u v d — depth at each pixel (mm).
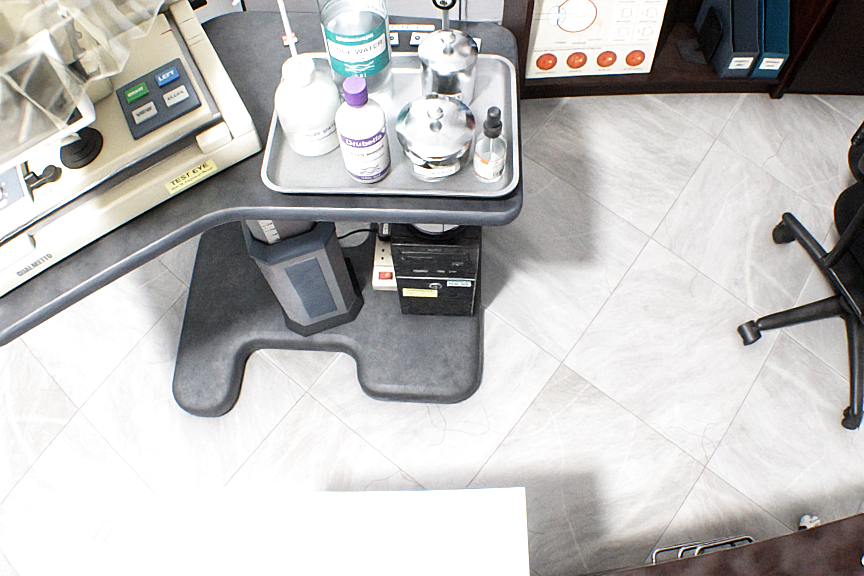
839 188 1801
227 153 855
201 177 864
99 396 1581
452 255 1257
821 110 1927
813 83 1834
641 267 1702
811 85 1844
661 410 1545
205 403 1499
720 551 720
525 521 742
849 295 1193
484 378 1590
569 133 1881
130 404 1573
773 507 1432
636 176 1818
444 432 1538
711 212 1767
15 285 809
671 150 1855
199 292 1615
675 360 1596
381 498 757
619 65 1833
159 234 851
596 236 1742
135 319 1668
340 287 1433
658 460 1495
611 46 1769
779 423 1517
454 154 810
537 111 1915
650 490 1466
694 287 1676
